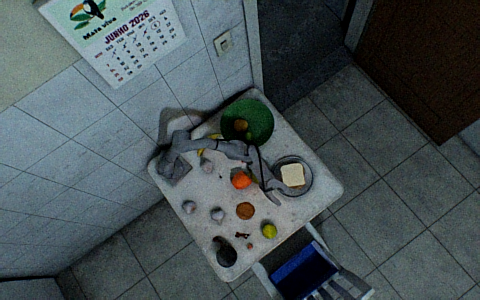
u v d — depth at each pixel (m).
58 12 0.853
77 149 1.371
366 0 2.109
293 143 1.711
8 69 0.909
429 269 2.148
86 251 2.349
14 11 0.800
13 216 1.472
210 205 1.670
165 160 1.536
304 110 2.507
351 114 2.463
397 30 1.982
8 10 0.790
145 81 1.288
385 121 2.425
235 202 1.661
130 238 2.385
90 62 1.041
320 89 2.538
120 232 2.403
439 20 1.689
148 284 2.292
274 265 1.825
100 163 1.558
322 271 1.791
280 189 1.496
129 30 1.034
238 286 2.232
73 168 1.460
